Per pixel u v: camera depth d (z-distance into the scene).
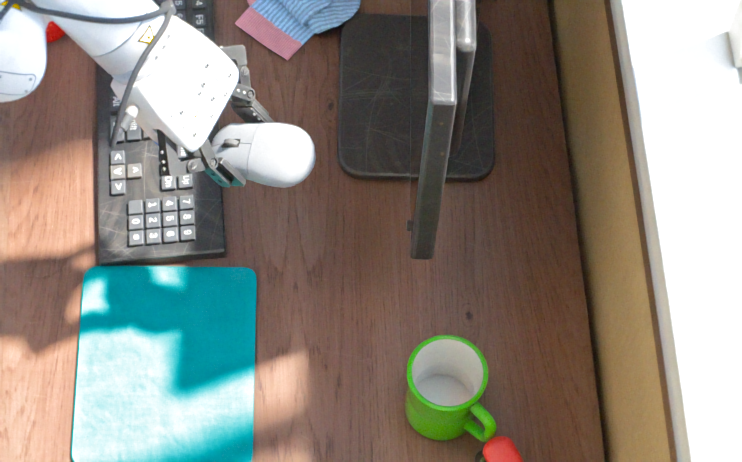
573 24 1.831
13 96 1.394
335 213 1.805
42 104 1.859
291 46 1.898
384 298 1.760
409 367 1.617
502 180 1.830
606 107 1.665
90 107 1.859
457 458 1.680
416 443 1.686
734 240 1.285
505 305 1.760
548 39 1.918
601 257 1.722
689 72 1.354
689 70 1.355
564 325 1.751
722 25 1.379
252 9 1.916
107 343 1.722
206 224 1.773
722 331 1.247
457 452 1.683
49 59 1.887
